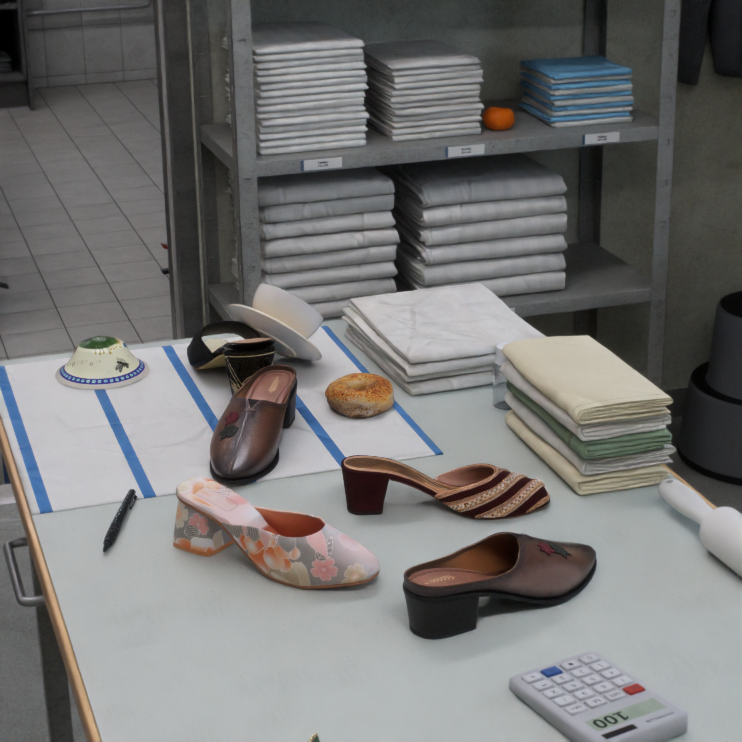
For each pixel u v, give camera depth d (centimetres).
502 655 159.0
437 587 159.4
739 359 400.9
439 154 354.3
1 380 228.5
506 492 185.9
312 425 212.1
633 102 409.5
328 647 160.9
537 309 374.7
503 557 172.9
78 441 208.5
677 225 425.4
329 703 151.6
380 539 182.2
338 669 157.1
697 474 410.5
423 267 370.9
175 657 159.6
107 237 611.5
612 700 147.9
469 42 390.8
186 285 389.4
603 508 188.6
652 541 180.7
